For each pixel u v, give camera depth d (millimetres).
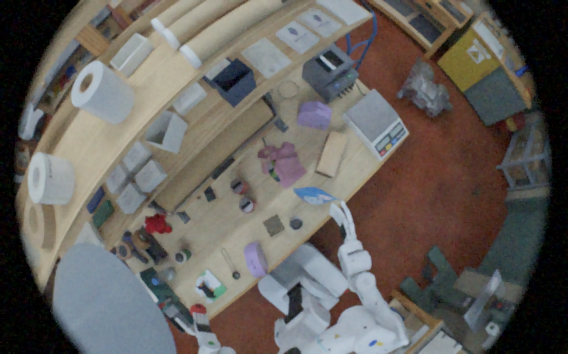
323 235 2060
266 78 744
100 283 278
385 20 2321
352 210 2081
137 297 304
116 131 420
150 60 437
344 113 1176
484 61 1535
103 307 255
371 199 2090
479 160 2124
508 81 1391
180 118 667
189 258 1112
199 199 1202
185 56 418
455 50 1794
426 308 1889
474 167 2116
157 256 1151
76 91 301
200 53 391
